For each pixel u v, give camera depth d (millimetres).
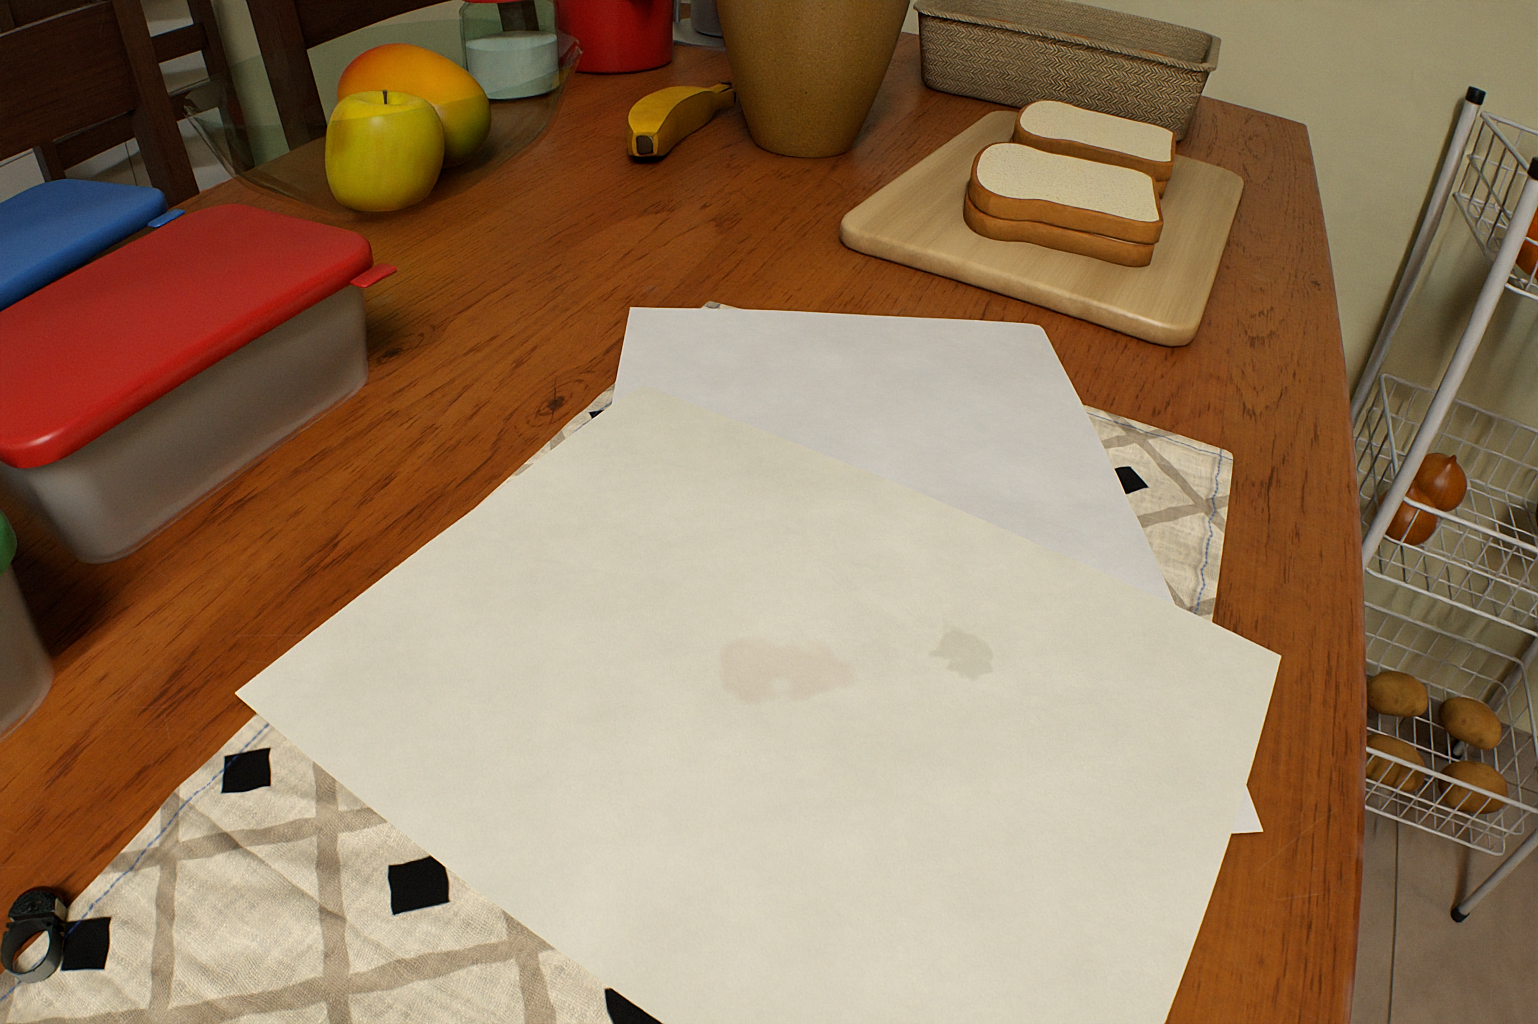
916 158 664
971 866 249
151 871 240
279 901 236
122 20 620
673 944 232
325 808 260
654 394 416
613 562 336
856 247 532
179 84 1477
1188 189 615
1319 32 809
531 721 284
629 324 464
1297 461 396
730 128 704
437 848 251
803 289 498
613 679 297
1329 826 256
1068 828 257
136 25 631
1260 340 480
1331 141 866
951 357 446
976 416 408
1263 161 731
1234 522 362
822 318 472
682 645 308
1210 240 546
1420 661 1149
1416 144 819
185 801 256
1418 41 760
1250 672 300
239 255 377
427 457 385
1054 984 223
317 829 254
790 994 223
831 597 325
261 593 325
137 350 318
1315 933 230
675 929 235
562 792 265
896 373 432
